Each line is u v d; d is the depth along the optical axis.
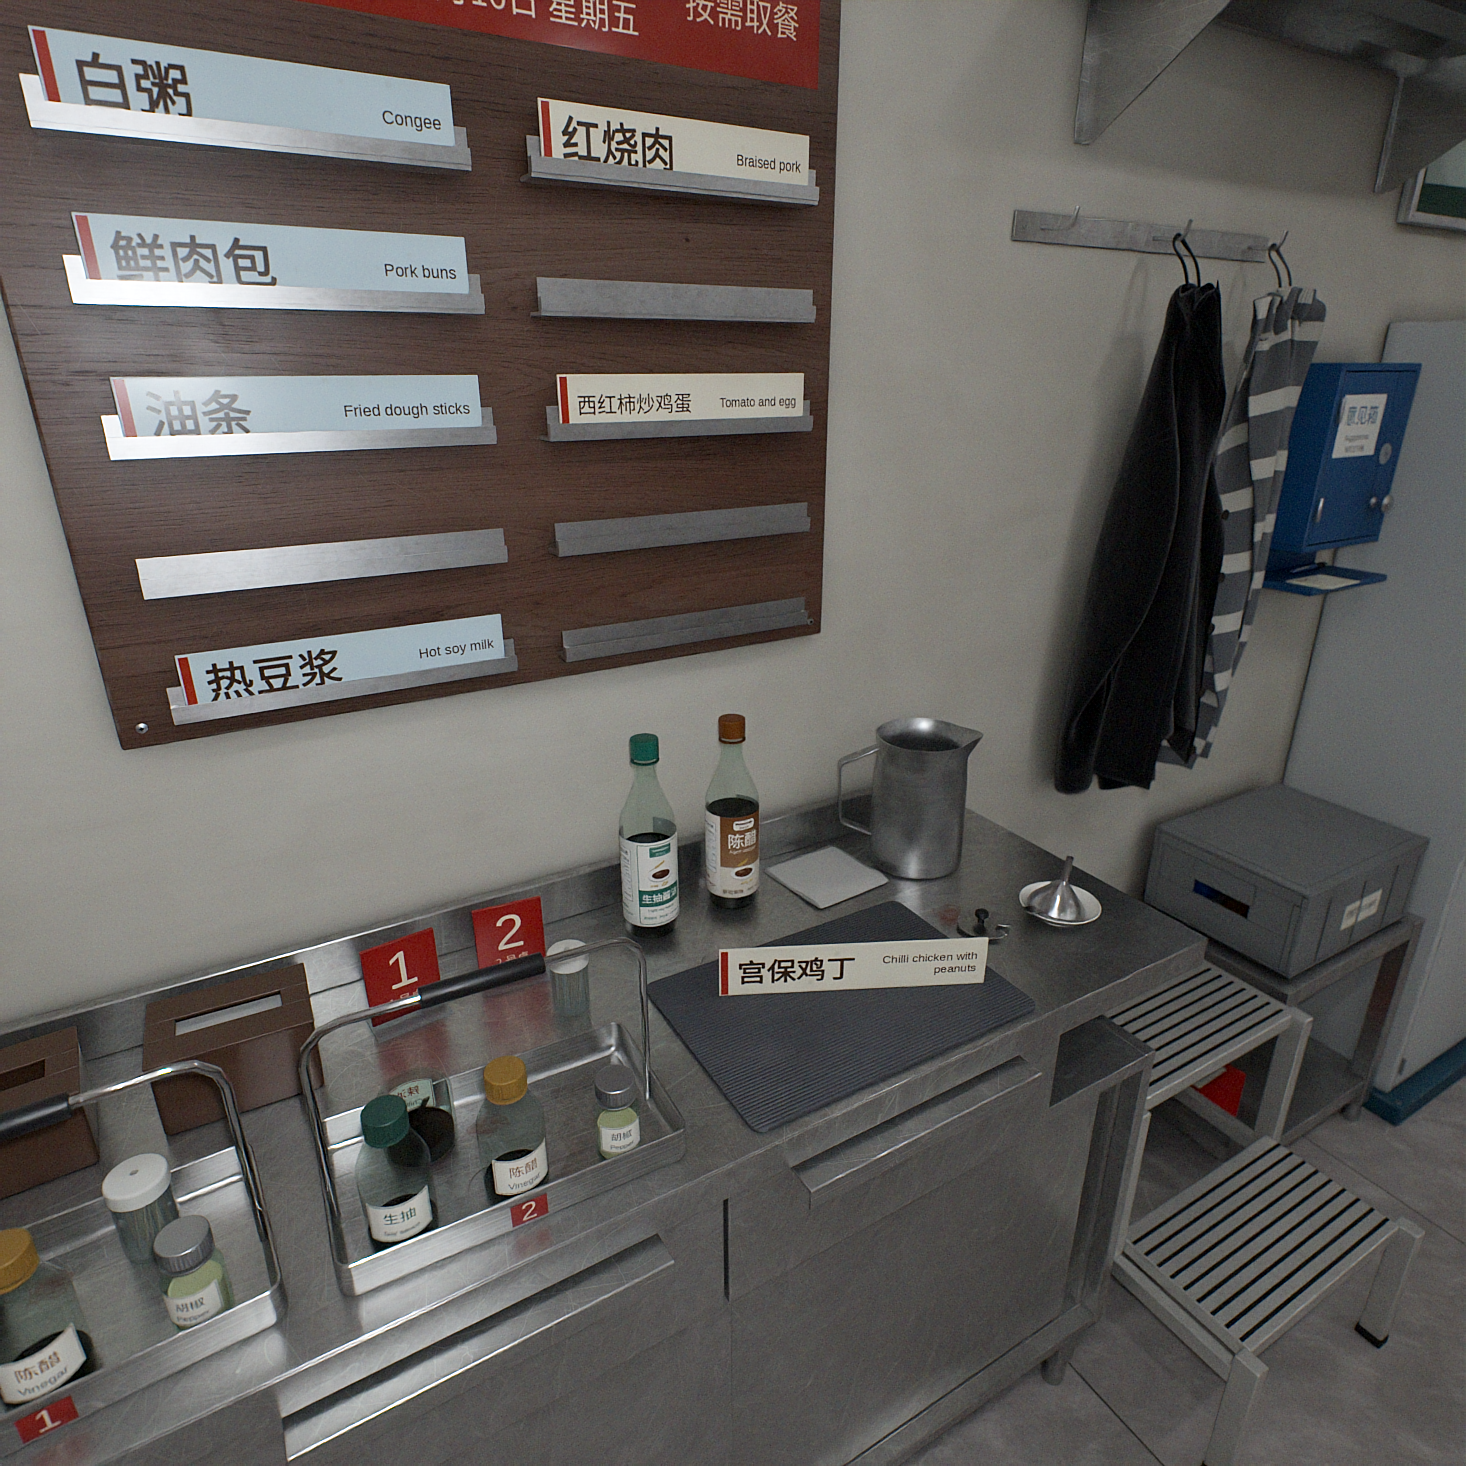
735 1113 0.876
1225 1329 1.303
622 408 0.978
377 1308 0.695
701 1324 0.924
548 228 0.915
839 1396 1.148
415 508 0.933
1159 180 1.326
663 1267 0.780
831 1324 1.088
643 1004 0.843
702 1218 0.837
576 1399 0.864
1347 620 1.881
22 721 0.837
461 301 0.864
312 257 0.797
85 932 0.918
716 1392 0.973
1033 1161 1.211
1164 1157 1.897
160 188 0.755
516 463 0.970
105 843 0.902
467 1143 0.836
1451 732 1.758
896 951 1.026
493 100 0.856
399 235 0.825
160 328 0.784
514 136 0.874
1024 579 1.443
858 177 1.087
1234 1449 1.298
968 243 1.194
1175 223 1.369
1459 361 1.640
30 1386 0.601
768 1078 0.912
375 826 1.035
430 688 0.999
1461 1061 2.086
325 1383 0.670
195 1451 0.632
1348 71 1.456
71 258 0.721
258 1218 0.732
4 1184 0.781
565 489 1.006
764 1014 1.002
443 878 1.098
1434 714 1.777
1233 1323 1.308
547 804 1.138
